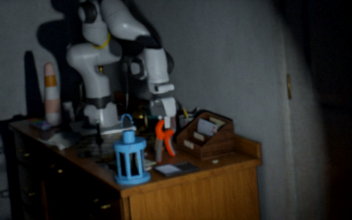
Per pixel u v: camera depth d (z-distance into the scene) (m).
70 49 4.273
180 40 4.152
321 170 3.305
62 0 4.942
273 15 3.407
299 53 3.317
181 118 3.987
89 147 4.038
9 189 4.897
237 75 3.735
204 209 3.560
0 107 4.843
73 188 4.367
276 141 3.535
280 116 3.458
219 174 3.566
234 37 3.715
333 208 3.266
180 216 3.519
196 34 4.006
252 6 3.559
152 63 3.707
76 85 5.012
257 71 3.591
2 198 4.885
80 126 4.377
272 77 3.499
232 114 3.816
